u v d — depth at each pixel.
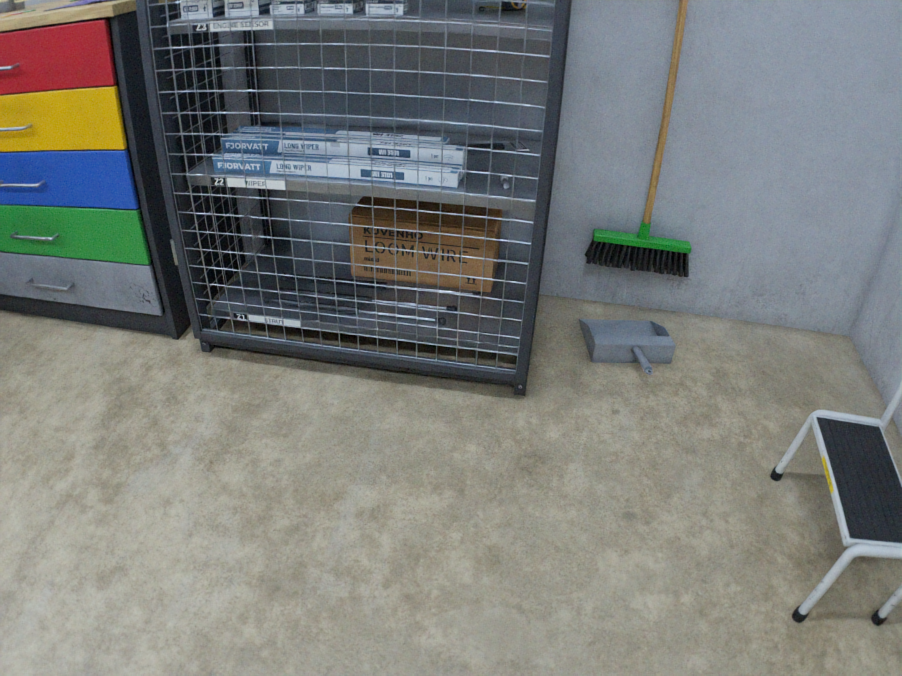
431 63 1.632
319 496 1.306
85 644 0.959
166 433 1.432
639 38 1.511
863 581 1.112
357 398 1.573
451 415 1.535
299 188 1.418
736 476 1.381
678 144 1.660
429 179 1.377
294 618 1.062
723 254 1.827
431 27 1.161
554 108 1.145
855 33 1.360
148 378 1.596
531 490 1.344
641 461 1.421
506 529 1.255
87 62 1.262
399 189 1.382
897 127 1.475
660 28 1.484
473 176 1.449
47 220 1.551
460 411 1.548
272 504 1.280
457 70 1.633
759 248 1.792
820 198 1.658
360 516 1.268
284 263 1.889
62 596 1.034
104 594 1.054
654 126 1.644
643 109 1.622
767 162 1.634
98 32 1.215
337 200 1.925
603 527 1.262
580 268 1.944
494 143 1.626
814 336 1.887
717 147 1.641
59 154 1.421
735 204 1.728
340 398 1.570
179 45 1.488
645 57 1.538
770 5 1.380
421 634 1.051
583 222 1.853
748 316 1.934
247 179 1.424
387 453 1.421
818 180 1.628
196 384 1.587
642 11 1.467
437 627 1.064
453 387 1.623
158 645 0.983
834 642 1.000
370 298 1.707
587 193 1.797
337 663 0.994
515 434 1.487
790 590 1.112
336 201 1.928
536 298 1.430
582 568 1.177
